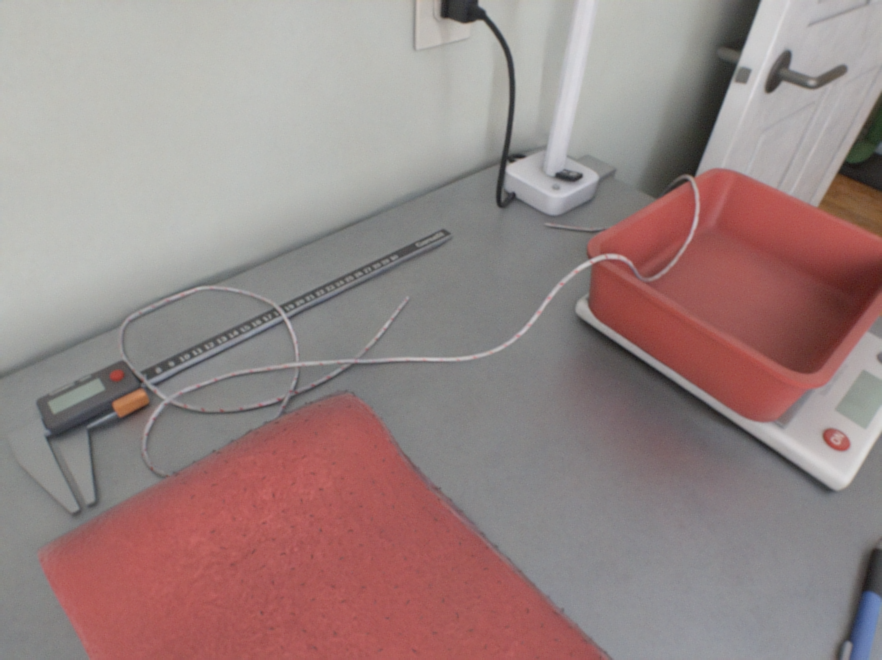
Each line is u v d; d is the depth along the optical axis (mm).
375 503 331
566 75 537
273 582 294
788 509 364
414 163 610
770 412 366
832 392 413
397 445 363
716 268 501
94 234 419
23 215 378
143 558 285
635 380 439
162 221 451
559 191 586
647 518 356
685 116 1004
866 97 1313
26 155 360
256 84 442
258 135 467
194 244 483
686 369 398
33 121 352
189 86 407
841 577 332
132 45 367
